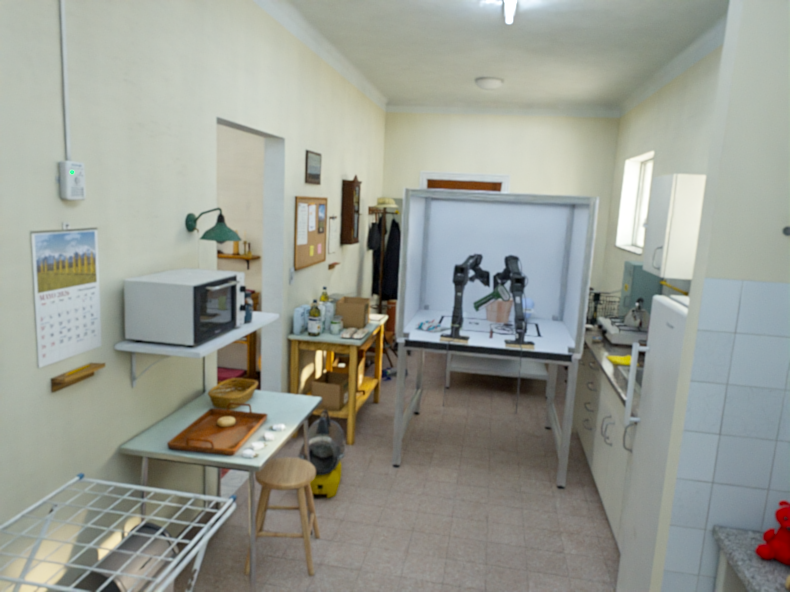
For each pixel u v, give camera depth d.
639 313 3.903
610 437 3.162
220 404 2.727
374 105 6.312
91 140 2.010
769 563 1.503
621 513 2.800
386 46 4.468
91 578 1.921
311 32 4.108
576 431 4.599
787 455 1.630
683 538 1.719
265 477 2.711
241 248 5.392
